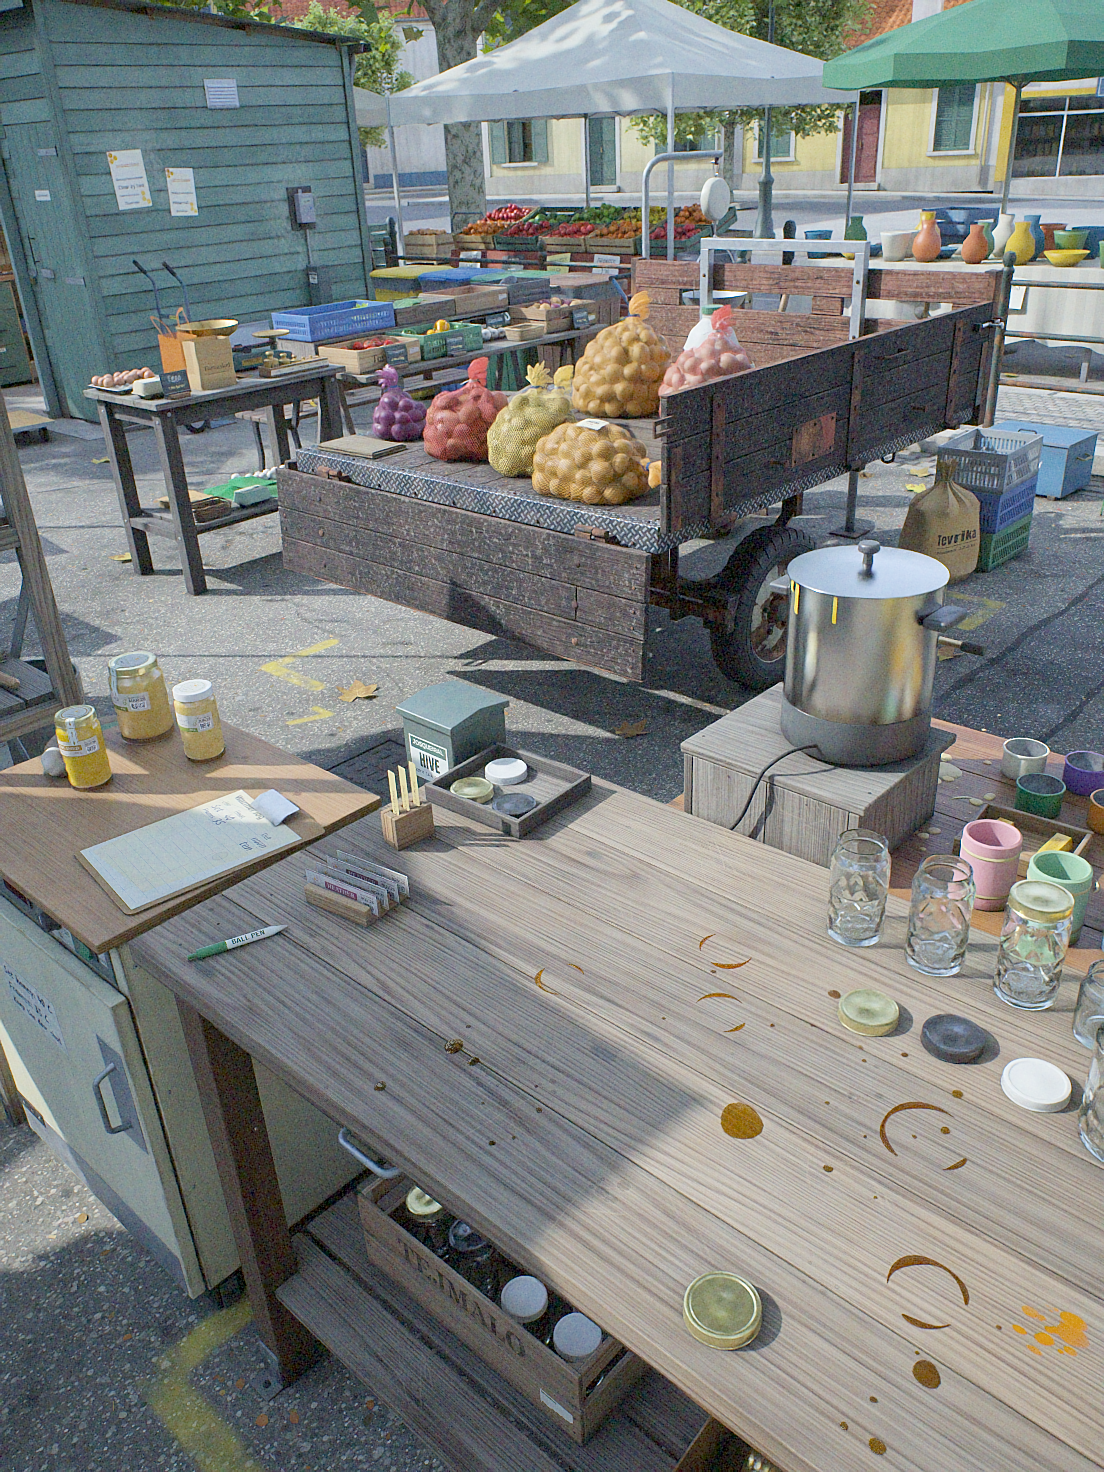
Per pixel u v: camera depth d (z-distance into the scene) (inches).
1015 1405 35.41
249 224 338.25
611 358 143.59
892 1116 45.90
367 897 58.41
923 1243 40.66
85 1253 82.29
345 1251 71.23
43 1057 78.37
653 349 144.06
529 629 134.09
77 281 314.68
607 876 61.63
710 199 197.87
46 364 342.34
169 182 316.89
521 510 133.39
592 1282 39.88
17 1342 76.31
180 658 178.76
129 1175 74.44
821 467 139.64
